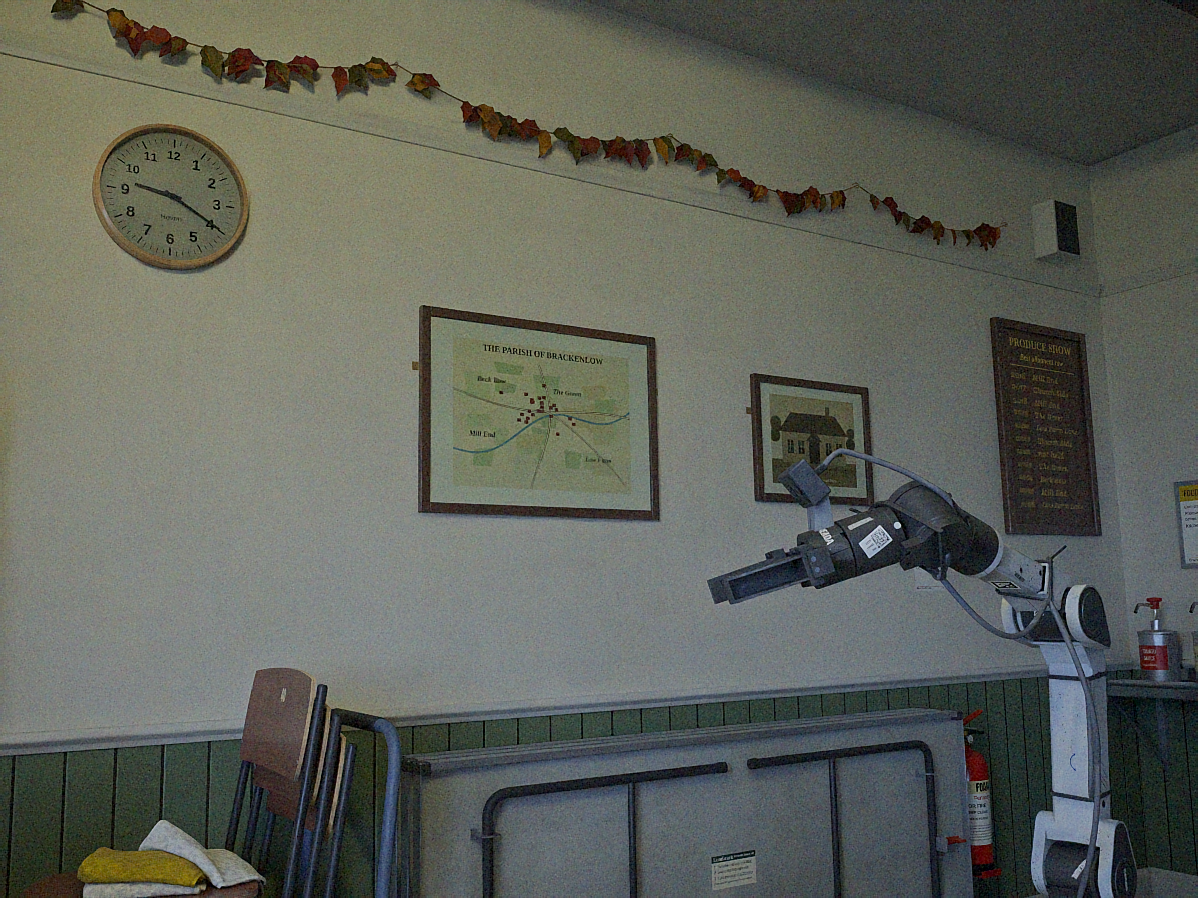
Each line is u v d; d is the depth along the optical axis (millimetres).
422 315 2832
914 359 3852
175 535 2457
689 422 3280
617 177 3233
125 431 2430
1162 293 4282
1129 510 4347
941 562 1047
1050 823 1205
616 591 3063
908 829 3250
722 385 3367
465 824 2511
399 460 2769
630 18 3365
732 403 3379
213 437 2531
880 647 3579
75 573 2338
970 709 3761
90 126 2474
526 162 3078
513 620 2880
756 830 2950
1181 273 4210
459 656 2785
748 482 3371
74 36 2481
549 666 2919
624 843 2727
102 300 2440
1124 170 4452
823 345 3621
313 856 1905
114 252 2467
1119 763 4165
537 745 2746
